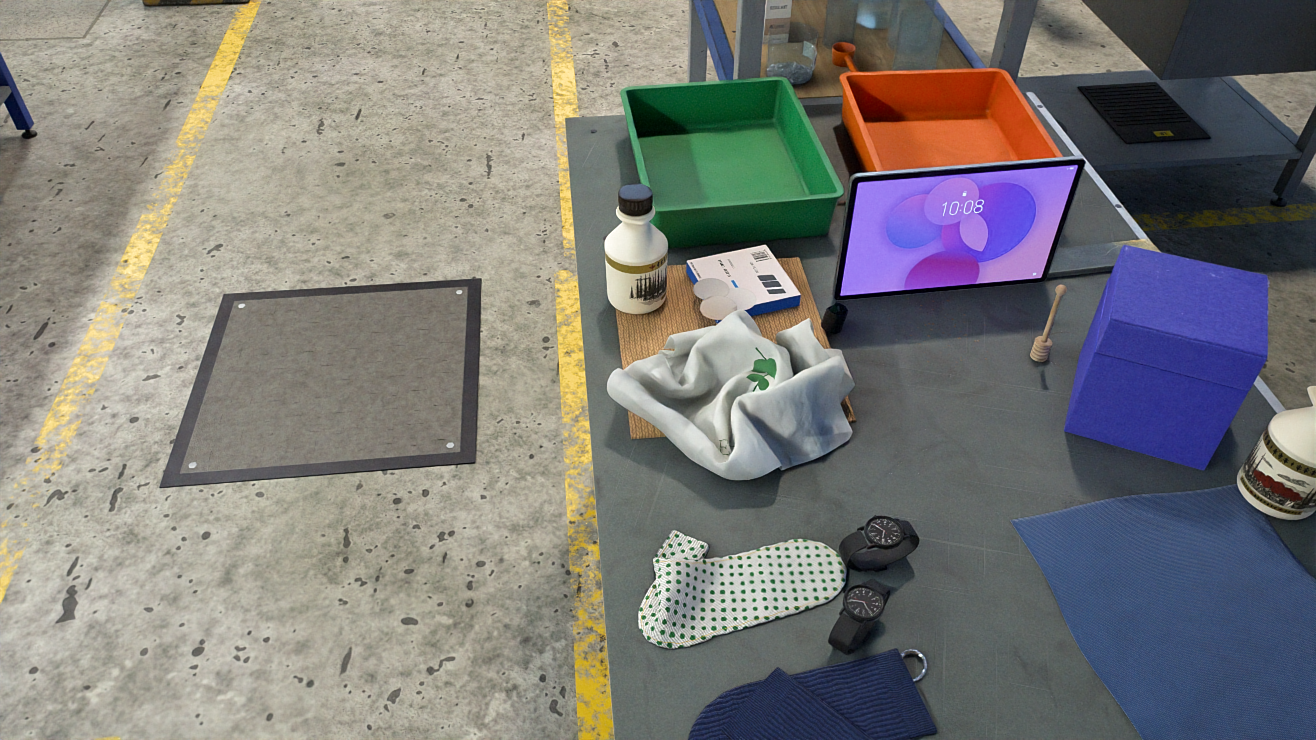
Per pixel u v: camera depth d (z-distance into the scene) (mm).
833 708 902
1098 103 3062
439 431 2313
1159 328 1033
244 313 2620
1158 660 943
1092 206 1493
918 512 1071
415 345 2530
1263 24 2656
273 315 2614
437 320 2601
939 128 1649
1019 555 1031
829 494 1089
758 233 1413
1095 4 3032
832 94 1827
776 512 1070
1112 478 1107
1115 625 970
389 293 2682
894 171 1209
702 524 1058
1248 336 1024
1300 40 2700
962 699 914
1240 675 933
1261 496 1056
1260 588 1002
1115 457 1129
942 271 1320
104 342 2540
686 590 977
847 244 1268
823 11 2086
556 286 2711
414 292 2685
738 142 1617
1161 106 3044
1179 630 967
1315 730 894
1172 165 2847
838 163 1580
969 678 929
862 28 2027
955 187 1233
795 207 1388
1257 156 2858
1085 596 993
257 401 2383
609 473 1110
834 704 905
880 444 1142
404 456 2257
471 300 2662
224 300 2659
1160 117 2996
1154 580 1008
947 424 1166
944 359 1247
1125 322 1041
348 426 2324
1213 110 3043
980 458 1127
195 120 3350
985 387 1211
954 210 1256
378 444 2283
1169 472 1113
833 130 1655
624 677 929
